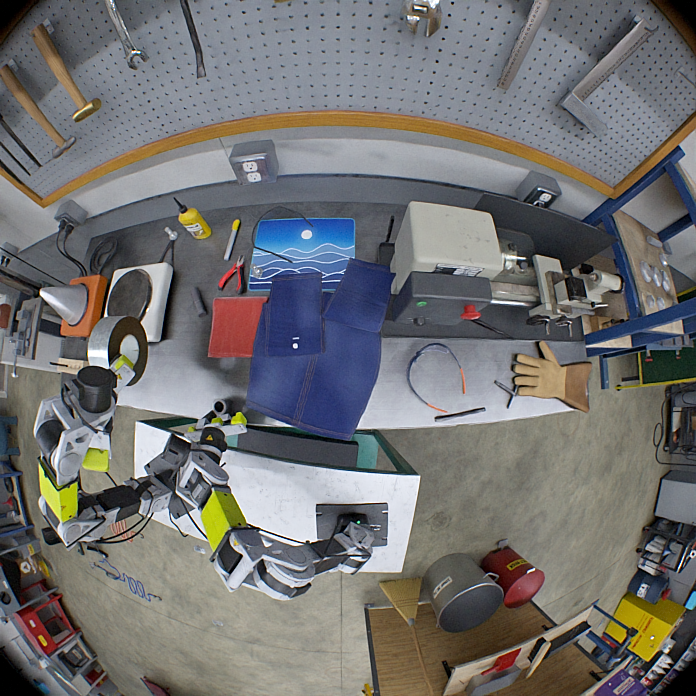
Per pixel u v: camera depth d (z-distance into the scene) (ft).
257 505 1.834
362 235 2.385
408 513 1.857
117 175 1.570
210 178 1.969
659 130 0.564
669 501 3.536
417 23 0.621
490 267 1.338
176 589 3.846
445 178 2.038
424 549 4.402
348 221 2.401
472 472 4.751
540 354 2.222
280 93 1.175
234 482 1.864
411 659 2.352
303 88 1.155
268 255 2.312
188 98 1.047
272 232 2.360
